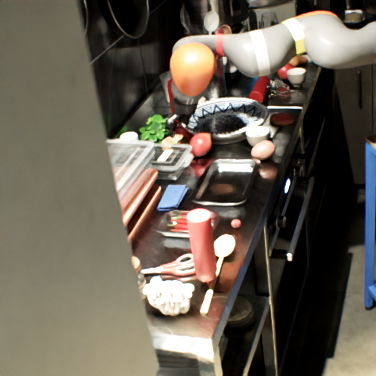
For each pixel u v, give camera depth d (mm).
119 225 702
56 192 576
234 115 2338
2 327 503
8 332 511
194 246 1476
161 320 1481
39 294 554
